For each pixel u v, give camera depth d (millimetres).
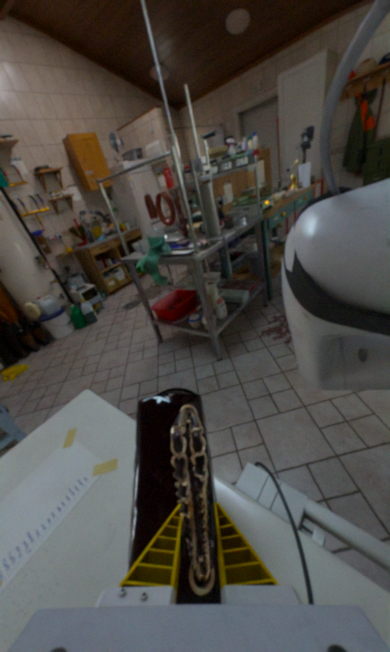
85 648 70
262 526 325
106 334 2840
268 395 1555
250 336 2124
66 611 81
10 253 2774
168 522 142
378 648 68
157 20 3098
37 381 2362
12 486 472
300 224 129
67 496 426
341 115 3605
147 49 3513
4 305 3201
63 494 431
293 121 3544
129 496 400
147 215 4078
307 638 71
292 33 3403
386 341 185
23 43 3017
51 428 575
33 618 79
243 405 1540
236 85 4148
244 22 3117
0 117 2961
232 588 95
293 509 340
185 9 2978
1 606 328
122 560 333
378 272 107
